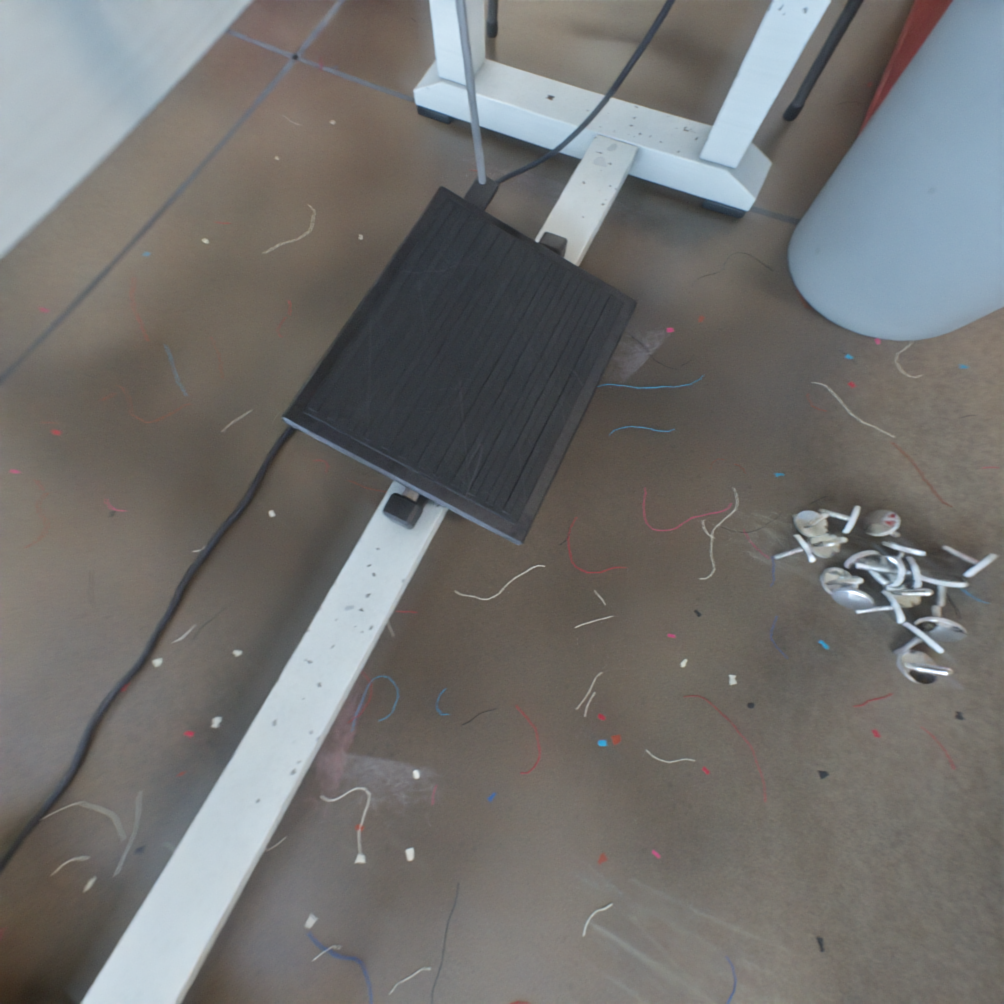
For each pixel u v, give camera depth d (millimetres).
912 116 401
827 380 523
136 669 443
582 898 383
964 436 498
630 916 379
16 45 264
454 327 432
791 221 595
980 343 531
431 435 409
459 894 386
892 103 426
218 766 420
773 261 577
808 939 374
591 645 443
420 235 450
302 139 668
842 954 371
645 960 371
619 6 733
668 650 439
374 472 505
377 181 639
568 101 602
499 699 430
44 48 273
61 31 277
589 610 453
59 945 388
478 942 377
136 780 420
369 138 665
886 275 468
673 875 386
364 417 400
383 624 414
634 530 476
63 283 597
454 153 651
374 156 654
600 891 384
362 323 417
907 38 636
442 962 374
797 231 565
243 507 491
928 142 391
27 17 264
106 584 475
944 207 401
